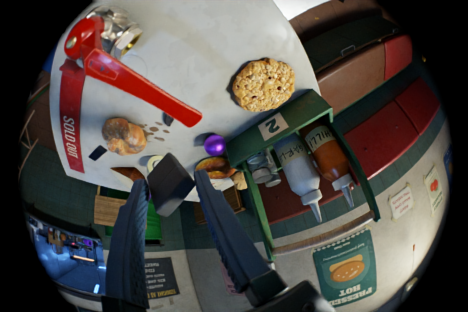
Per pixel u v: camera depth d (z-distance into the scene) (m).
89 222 0.766
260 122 0.251
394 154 0.404
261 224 0.242
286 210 0.839
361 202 0.556
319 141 0.205
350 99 0.563
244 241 0.054
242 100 0.185
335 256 0.557
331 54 0.420
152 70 0.121
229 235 0.057
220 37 0.108
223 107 0.209
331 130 0.218
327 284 0.499
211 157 0.321
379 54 0.224
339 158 0.177
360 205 0.556
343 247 0.545
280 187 0.913
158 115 0.186
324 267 0.573
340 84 0.467
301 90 0.200
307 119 0.192
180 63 0.127
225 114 0.223
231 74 0.159
